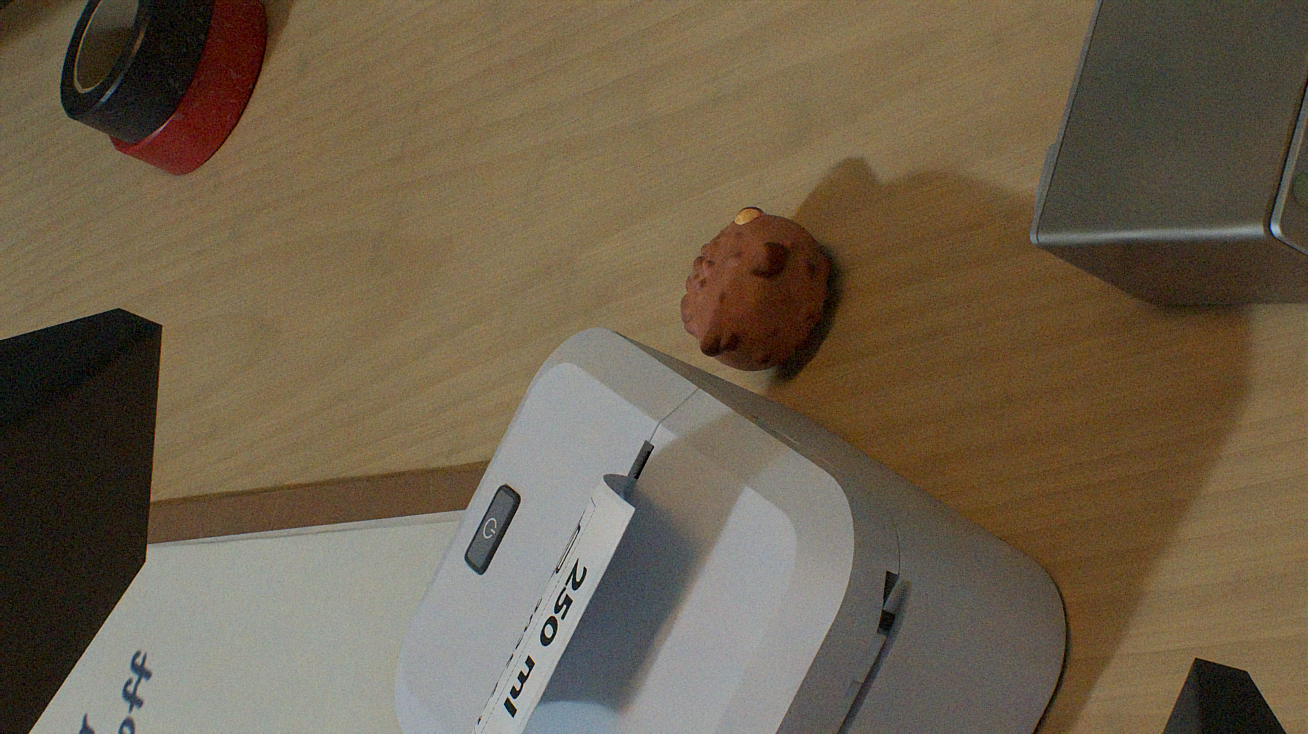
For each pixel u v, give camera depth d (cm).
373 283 63.5
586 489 43.1
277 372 66.0
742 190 52.0
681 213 53.5
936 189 47.0
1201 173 37.3
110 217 78.9
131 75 71.6
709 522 40.0
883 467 44.6
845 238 48.6
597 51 58.7
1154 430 40.4
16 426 7.1
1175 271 38.9
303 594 59.7
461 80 63.6
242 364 67.8
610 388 43.7
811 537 38.0
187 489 67.7
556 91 59.6
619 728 40.0
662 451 41.7
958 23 48.2
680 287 52.5
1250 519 38.2
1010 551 40.8
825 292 47.8
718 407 41.5
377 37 68.4
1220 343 40.0
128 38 72.2
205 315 70.8
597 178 56.7
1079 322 42.6
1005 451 42.9
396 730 54.3
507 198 59.7
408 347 60.9
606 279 54.9
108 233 78.6
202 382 69.4
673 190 54.1
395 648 55.5
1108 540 40.3
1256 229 36.1
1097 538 40.5
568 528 43.1
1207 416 39.6
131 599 66.9
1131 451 40.6
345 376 62.9
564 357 45.3
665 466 41.5
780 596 38.0
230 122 73.6
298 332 65.9
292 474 63.3
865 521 38.1
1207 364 40.0
